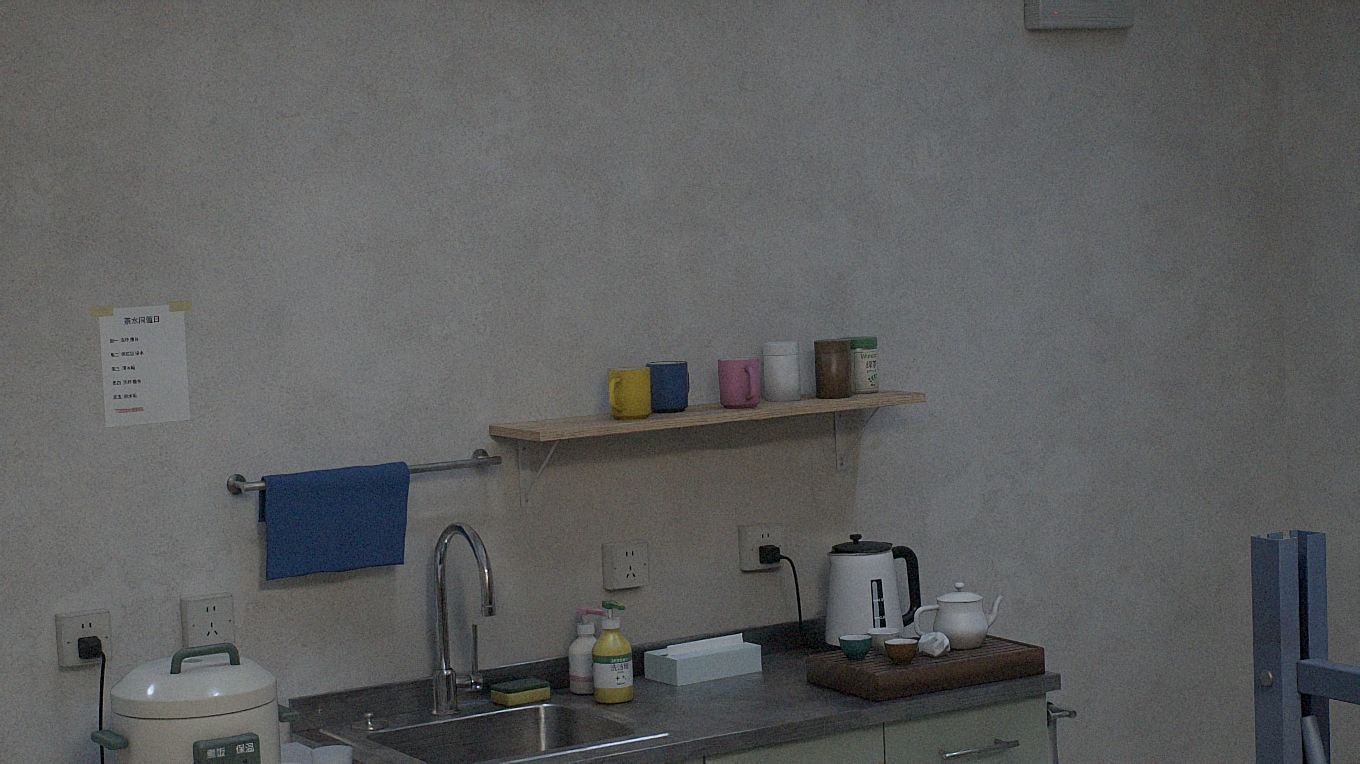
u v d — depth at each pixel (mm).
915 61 5073
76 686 4212
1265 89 5586
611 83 4703
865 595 4803
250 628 4372
